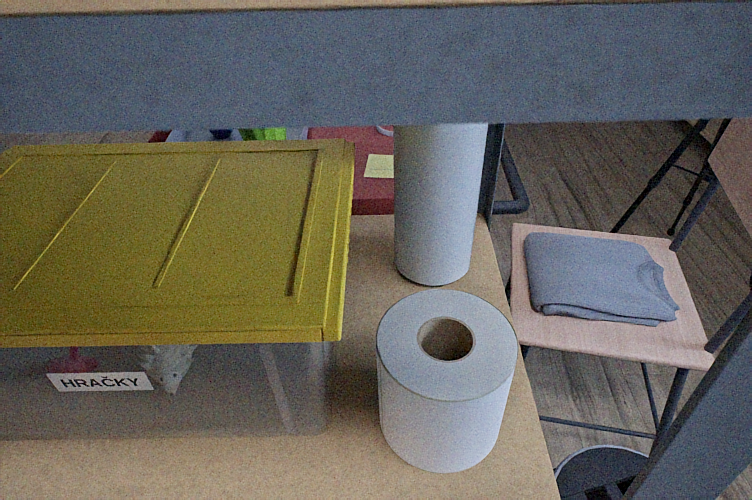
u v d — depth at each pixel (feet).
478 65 0.291
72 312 1.051
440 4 0.270
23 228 1.281
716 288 5.778
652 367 4.960
